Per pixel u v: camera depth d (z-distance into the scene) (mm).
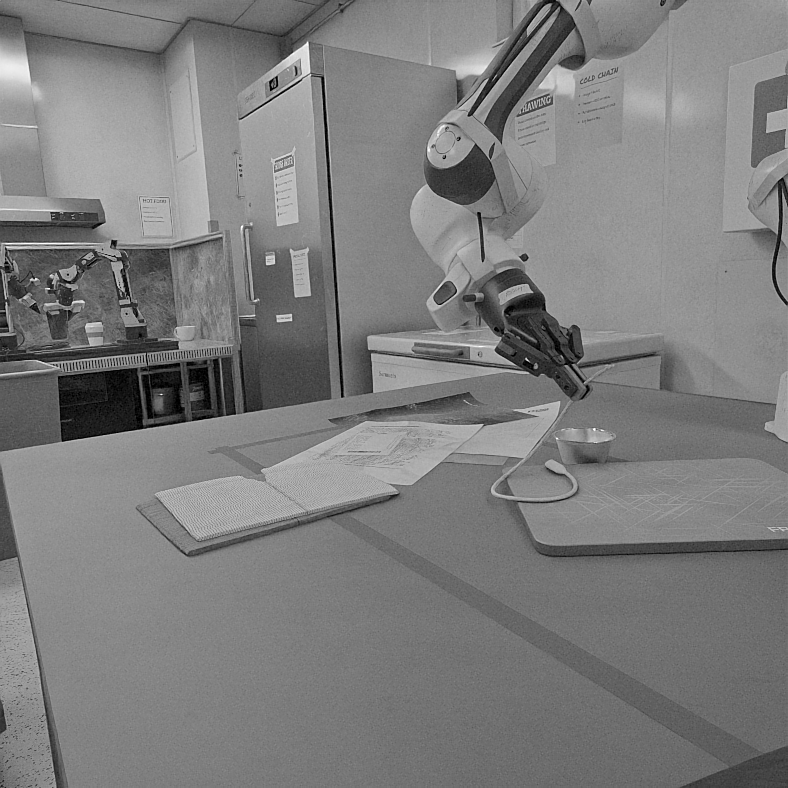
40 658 419
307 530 614
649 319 2189
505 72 688
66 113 3999
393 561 537
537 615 441
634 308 2232
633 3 681
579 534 547
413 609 457
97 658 415
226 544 587
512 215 782
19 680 1799
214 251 3266
